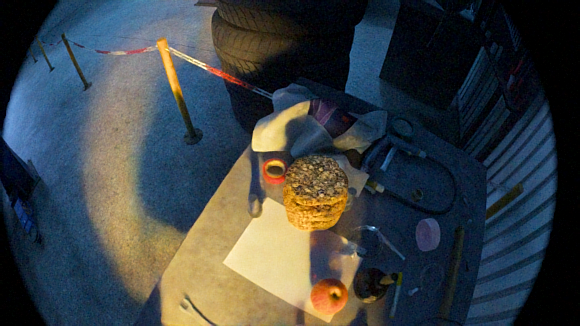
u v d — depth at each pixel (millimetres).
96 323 987
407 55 1653
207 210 533
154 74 2046
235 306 434
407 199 551
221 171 1533
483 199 548
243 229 514
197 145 1629
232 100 1555
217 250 490
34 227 1133
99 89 1998
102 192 1434
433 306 418
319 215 448
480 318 648
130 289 1137
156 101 1854
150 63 2150
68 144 1649
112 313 1043
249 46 998
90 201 1395
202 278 459
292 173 464
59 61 2531
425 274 458
